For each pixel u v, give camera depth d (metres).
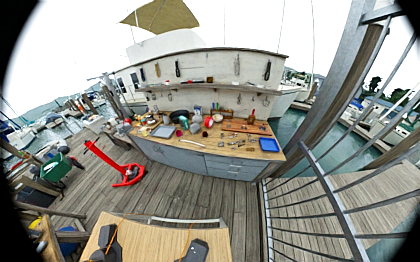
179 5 1.461
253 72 0.800
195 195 1.054
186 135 0.860
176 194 1.034
